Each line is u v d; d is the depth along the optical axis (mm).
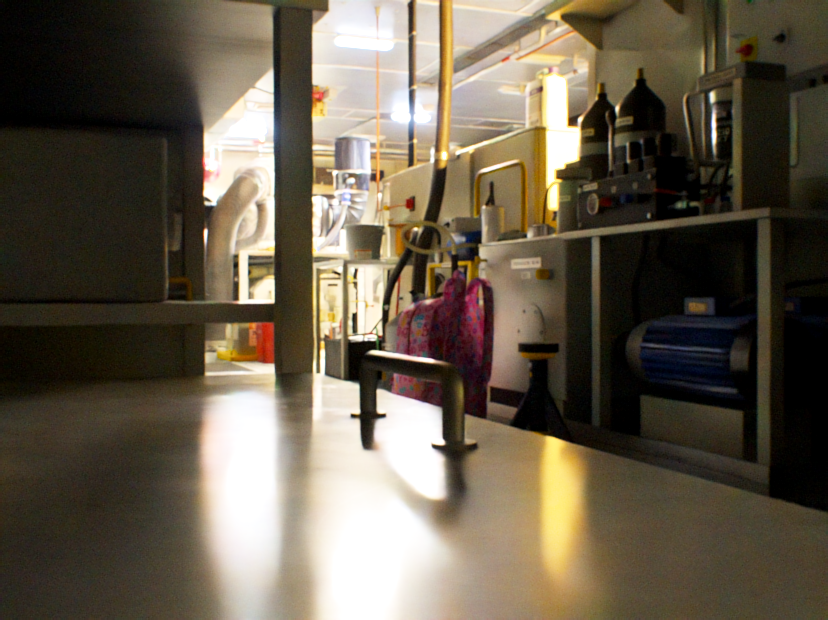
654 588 257
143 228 1123
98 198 1104
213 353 7364
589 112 3419
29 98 1616
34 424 593
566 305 2845
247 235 8331
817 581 263
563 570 274
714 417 2256
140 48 1294
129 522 333
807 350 2182
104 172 1106
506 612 237
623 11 3566
